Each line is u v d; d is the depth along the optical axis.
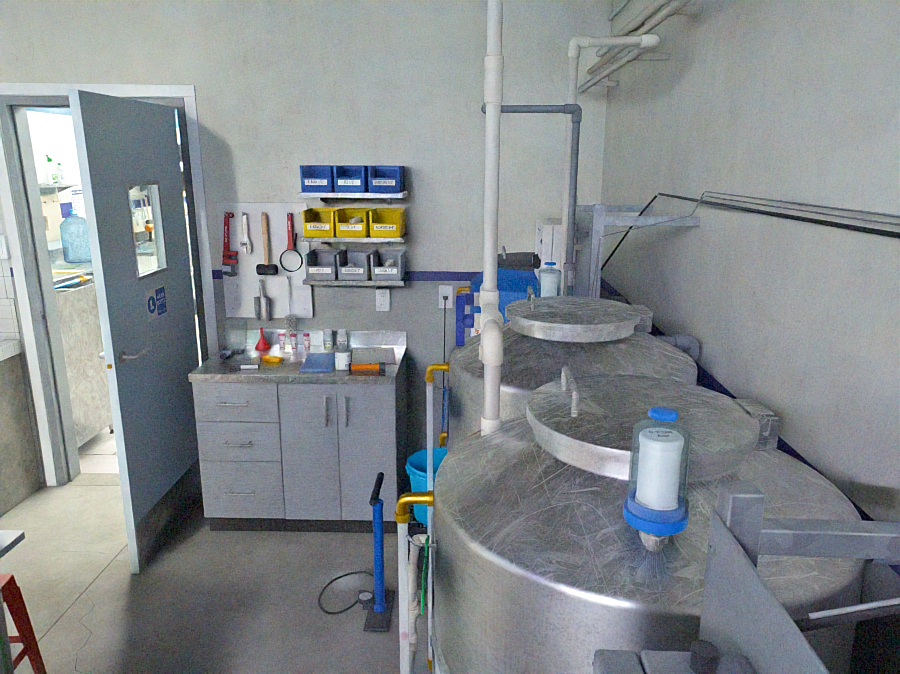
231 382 3.123
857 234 1.145
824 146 1.255
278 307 3.555
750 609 0.537
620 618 0.748
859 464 1.134
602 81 3.011
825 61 1.259
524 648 0.818
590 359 1.473
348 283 3.296
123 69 3.320
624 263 2.854
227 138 3.381
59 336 3.810
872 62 1.114
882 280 1.076
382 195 3.185
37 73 3.340
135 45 3.291
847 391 1.170
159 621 2.746
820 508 0.891
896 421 1.039
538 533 0.833
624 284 2.849
